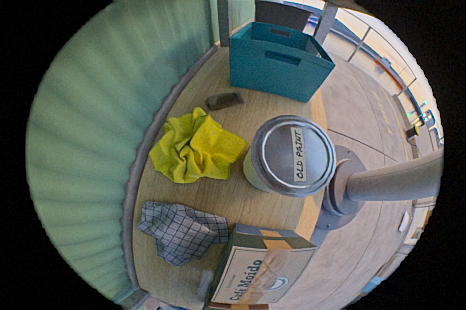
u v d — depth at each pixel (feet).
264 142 0.602
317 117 1.300
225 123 1.256
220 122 1.259
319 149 0.600
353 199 1.237
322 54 0.834
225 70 1.527
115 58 0.440
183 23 0.809
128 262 0.708
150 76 0.959
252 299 0.349
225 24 1.243
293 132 0.625
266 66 0.992
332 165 0.570
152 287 0.565
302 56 0.740
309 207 1.006
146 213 0.896
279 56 1.686
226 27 1.317
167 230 0.815
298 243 0.599
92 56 0.225
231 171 1.116
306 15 0.850
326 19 0.553
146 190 1.048
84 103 0.382
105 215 0.671
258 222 0.979
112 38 0.255
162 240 0.784
